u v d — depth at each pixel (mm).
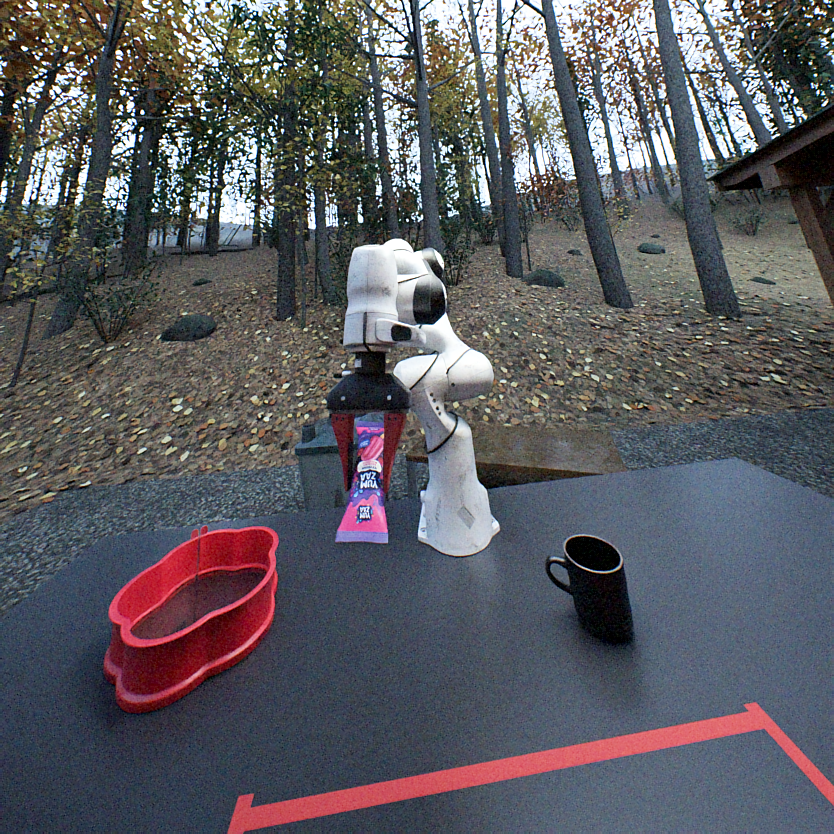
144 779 380
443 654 488
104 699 466
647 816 322
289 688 460
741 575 577
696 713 397
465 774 362
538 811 331
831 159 3794
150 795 366
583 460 1778
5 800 372
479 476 2244
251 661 501
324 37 6926
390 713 422
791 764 349
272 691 458
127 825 345
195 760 392
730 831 310
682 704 406
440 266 984
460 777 360
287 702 444
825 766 345
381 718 418
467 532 692
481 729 399
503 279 7594
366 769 372
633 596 555
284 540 769
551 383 4013
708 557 621
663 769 353
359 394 481
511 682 445
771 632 480
